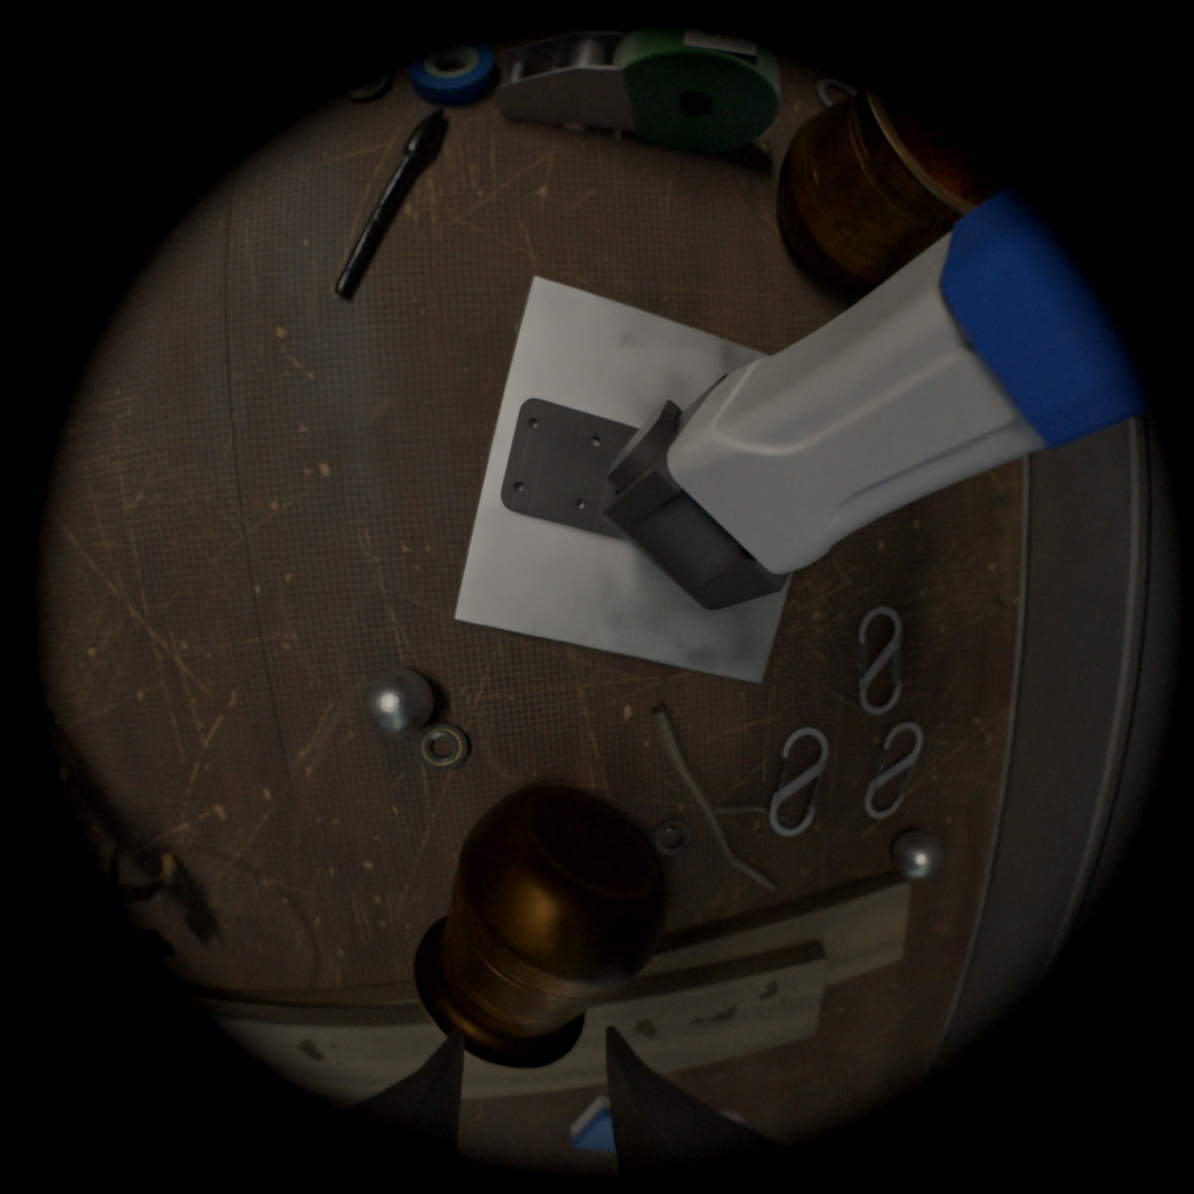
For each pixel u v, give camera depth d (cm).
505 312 31.1
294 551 30.9
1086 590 35.8
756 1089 45.5
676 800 38.3
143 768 30.8
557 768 36.1
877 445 12.4
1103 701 34.7
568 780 36.4
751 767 39.0
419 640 33.1
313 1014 32.4
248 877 33.2
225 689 31.2
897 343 10.4
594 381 31.6
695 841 39.1
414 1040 32.7
